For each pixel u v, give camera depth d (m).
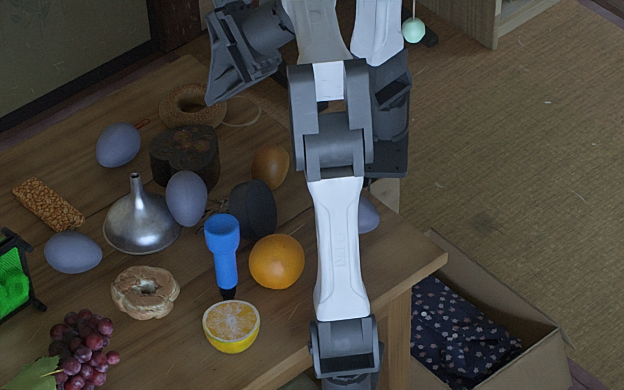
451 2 3.618
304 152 1.795
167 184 2.205
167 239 2.208
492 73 3.542
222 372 2.054
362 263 2.181
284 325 2.107
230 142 2.358
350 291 1.881
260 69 2.007
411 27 1.200
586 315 3.043
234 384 2.040
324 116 1.784
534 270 3.127
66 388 1.988
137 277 2.137
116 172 2.320
